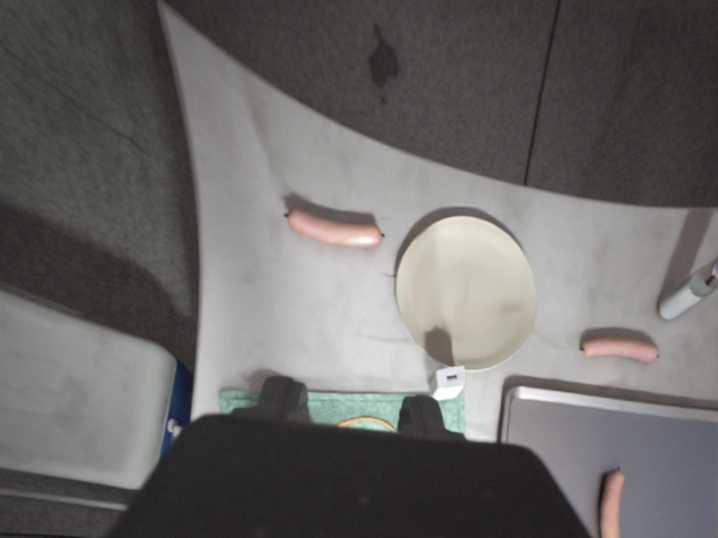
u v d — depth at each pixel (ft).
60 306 2.720
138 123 3.707
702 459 2.075
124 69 3.707
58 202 3.624
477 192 1.867
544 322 1.931
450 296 1.834
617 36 4.329
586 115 4.312
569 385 1.957
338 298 1.774
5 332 2.598
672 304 1.942
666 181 4.466
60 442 2.623
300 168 1.745
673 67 4.421
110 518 3.659
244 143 1.714
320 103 3.912
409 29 4.033
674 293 1.926
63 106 3.651
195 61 1.697
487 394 1.891
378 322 1.803
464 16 4.107
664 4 4.381
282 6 3.876
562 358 1.949
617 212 1.977
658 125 4.427
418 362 1.835
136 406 2.669
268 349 1.730
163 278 3.707
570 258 1.946
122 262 3.666
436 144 4.081
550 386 1.942
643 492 2.026
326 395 1.756
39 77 3.641
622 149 4.382
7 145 3.604
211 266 1.692
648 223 2.003
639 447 2.018
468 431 1.879
